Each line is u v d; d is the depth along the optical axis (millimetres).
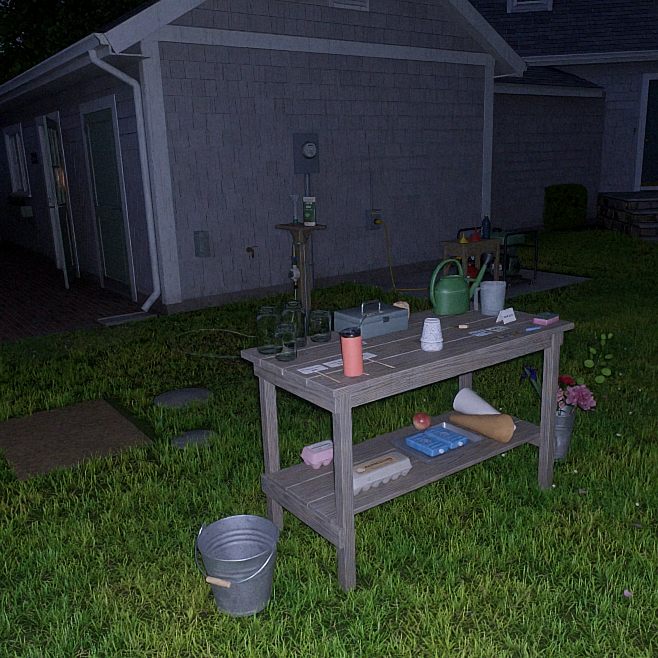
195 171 6400
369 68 7372
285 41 6685
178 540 2602
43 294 7799
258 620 2139
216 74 6340
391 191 7890
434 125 8097
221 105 6430
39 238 10447
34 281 8720
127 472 3175
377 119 7576
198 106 6295
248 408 3961
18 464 3321
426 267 8462
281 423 3733
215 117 6421
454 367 2381
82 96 7471
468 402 2997
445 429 2821
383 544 2535
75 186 8341
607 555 2417
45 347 5363
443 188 8384
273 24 6596
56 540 2595
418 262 8363
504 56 8244
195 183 6426
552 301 6362
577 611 2129
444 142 8260
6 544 2623
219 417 3789
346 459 2140
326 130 7201
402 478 2482
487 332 2597
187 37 6092
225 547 2306
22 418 3932
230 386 4370
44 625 2138
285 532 2639
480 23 7903
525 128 11330
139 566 2449
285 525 2677
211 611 2184
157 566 2429
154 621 2151
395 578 2312
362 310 2639
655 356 4695
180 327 5833
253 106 6632
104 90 6890
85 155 7718
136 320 6288
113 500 2925
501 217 11399
